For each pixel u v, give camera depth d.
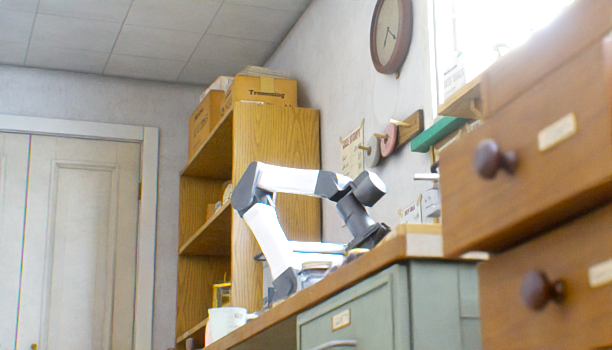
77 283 4.419
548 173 0.977
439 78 2.952
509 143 1.050
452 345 1.526
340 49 3.729
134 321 4.457
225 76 4.330
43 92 4.579
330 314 1.779
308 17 4.103
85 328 4.382
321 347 1.687
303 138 3.814
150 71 4.670
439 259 1.557
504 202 1.050
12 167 4.448
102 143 4.613
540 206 0.986
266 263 3.034
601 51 0.913
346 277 1.706
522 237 1.110
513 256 1.109
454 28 3.013
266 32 4.324
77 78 4.650
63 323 4.357
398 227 1.583
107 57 4.510
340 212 2.539
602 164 0.898
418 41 3.098
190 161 4.357
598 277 0.963
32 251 4.386
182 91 4.810
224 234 4.137
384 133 3.184
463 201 1.133
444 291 1.544
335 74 3.757
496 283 1.139
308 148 3.811
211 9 4.104
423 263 1.544
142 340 4.435
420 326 1.515
